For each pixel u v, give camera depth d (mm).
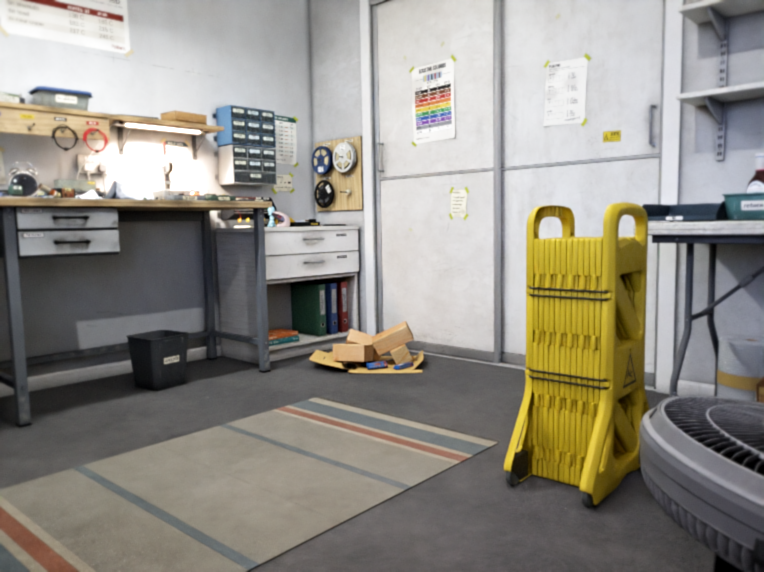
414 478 1853
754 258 2452
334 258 3771
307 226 3661
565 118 2998
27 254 2408
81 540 1522
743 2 2264
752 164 2429
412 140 3607
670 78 2588
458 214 3430
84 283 3140
